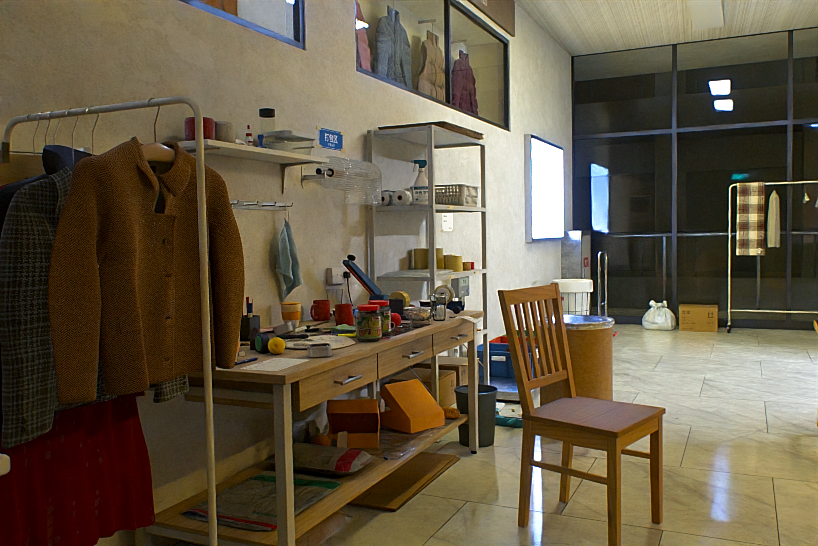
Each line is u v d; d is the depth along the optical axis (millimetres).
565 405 2901
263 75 3231
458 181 5425
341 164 3510
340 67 3842
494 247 6208
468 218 5624
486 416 3879
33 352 1689
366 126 4108
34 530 1873
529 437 2783
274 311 3313
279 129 3343
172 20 2717
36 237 1695
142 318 1720
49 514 1927
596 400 2975
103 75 2427
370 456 3002
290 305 3222
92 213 1583
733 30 7857
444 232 5177
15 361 1645
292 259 3338
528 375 2835
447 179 5225
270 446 3290
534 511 2993
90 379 1565
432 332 3160
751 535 2721
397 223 4479
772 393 5011
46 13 2229
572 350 3940
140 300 1711
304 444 3090
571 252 8378
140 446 2207
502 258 6413
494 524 2869
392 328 3101
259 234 3209
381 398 3906
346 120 3902
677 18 7364
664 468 3496
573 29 7695
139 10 2570
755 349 6804
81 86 2347
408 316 3275
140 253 1706
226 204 1958
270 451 3290
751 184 7854
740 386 5249
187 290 1869
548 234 7617
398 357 2902
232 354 1980
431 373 3984
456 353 5268
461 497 3167
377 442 3254
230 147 2718
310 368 2275
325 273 3714
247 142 3010
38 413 1706
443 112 5151
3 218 1697
